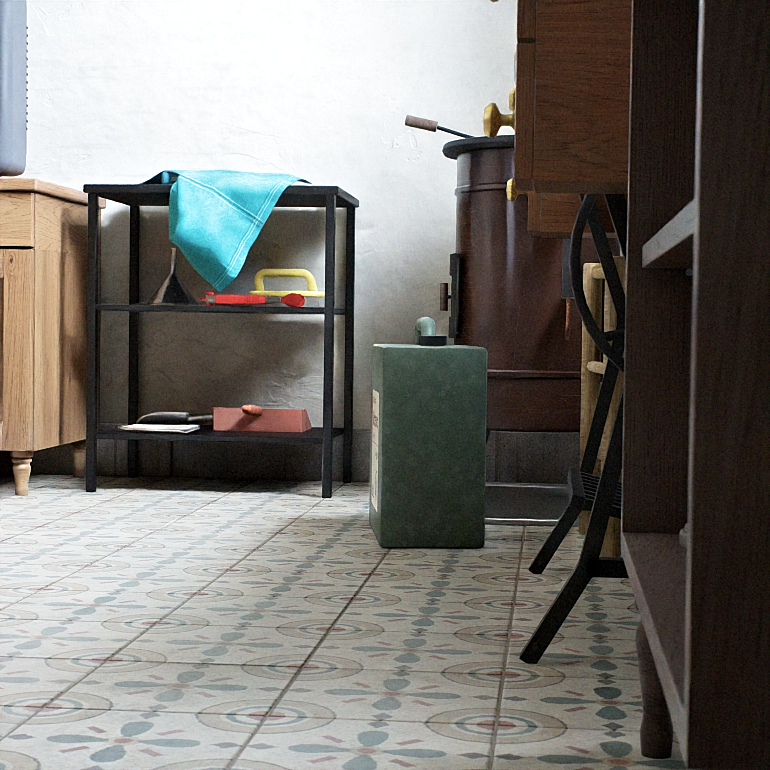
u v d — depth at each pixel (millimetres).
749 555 664
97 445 3565
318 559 2340
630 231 1299
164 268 3549
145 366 3561
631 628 1838
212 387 3547
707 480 665
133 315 3520
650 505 1304
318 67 3497
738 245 661
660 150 1294
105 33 3545
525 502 3119
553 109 1473
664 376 1300
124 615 1874
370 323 3504
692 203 830
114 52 3544
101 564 2265
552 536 2229
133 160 3548
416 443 2460
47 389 3187
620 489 1994
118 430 3271
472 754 1286
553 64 1472
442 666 1617
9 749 1284
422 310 3491
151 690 1494
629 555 1178
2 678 1537
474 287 3019
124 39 3541
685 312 1296
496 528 2732
